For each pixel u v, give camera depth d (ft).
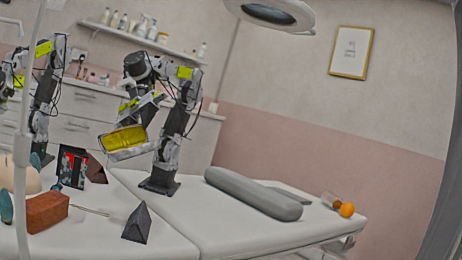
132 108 2.841
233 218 3.520
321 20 8.864
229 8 2.358
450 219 4.426
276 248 3.282
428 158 6.313
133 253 2.080
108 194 3.038
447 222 4.446
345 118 7.969
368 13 7.828
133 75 2.911
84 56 7.567
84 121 6.642
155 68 3.033
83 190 2.879
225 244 2.760
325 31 8.726
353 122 7.800
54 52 3.000
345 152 7.827
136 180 3.856
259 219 3.737
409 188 6.529
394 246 6.481
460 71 4.809
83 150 3.098
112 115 7.121
